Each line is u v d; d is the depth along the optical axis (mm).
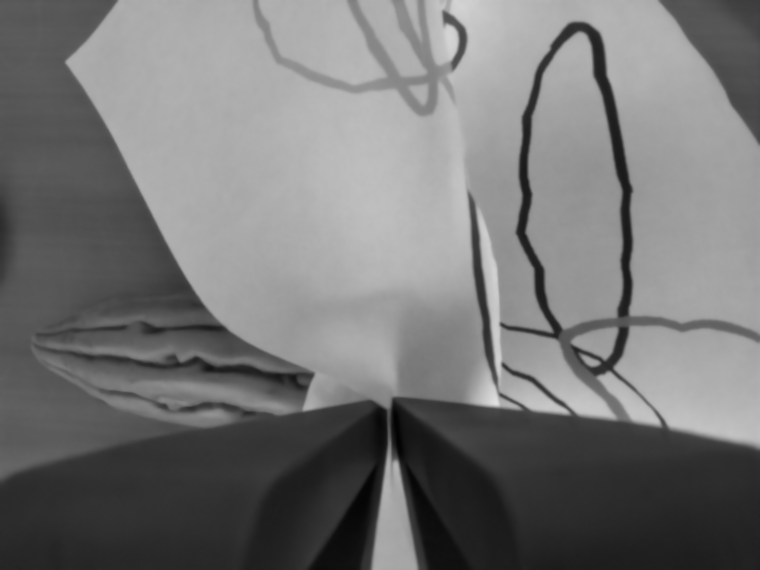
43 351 140
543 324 116
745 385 117
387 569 115
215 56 126
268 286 108
